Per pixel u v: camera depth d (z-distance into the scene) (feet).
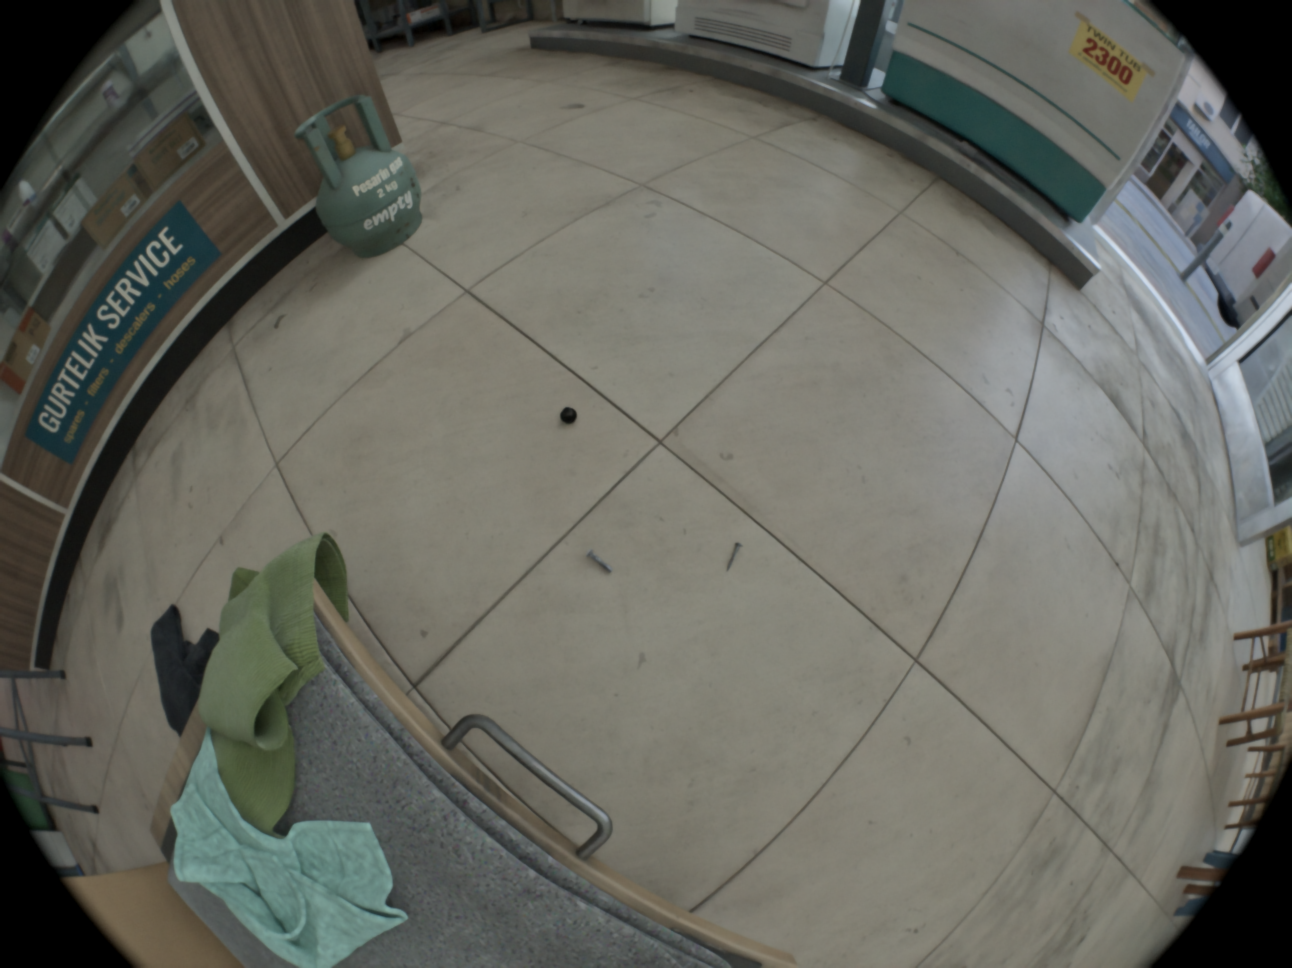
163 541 1.421
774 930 0.928
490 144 2.563
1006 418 1.675
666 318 1.827
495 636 1.353
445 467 1.573
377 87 1.595
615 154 2.412
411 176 1.832
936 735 1.190
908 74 2.201
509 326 1.820
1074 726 1.106
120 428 1.486
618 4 3.071
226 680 0.681
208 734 0.713
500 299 1.883
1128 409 1.760
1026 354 1.847
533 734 1.237
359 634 1.336
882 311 1.883
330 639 0.922
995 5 0.905
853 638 1.343
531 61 3.651
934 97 2.229
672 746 1.227
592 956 0.586
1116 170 1.274
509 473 1.564
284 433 1.643
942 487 1.543
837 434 1.624
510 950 0.595
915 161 2.676
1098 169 1.440
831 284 1.937
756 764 1.198
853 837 1.068
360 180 1.589
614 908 0.692
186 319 1.610
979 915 0.793
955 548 1.449
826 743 1.213
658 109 2.769
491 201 2.217
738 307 1.857
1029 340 1.893
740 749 1.219
